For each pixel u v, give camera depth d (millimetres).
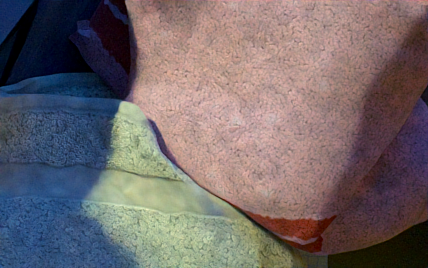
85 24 515
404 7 435
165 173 475
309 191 465
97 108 494
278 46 456
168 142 485
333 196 468
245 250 482
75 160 496
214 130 473
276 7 454
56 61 517
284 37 454
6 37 469
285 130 459
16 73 491
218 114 473
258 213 475
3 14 473
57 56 516
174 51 479
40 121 493
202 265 478
